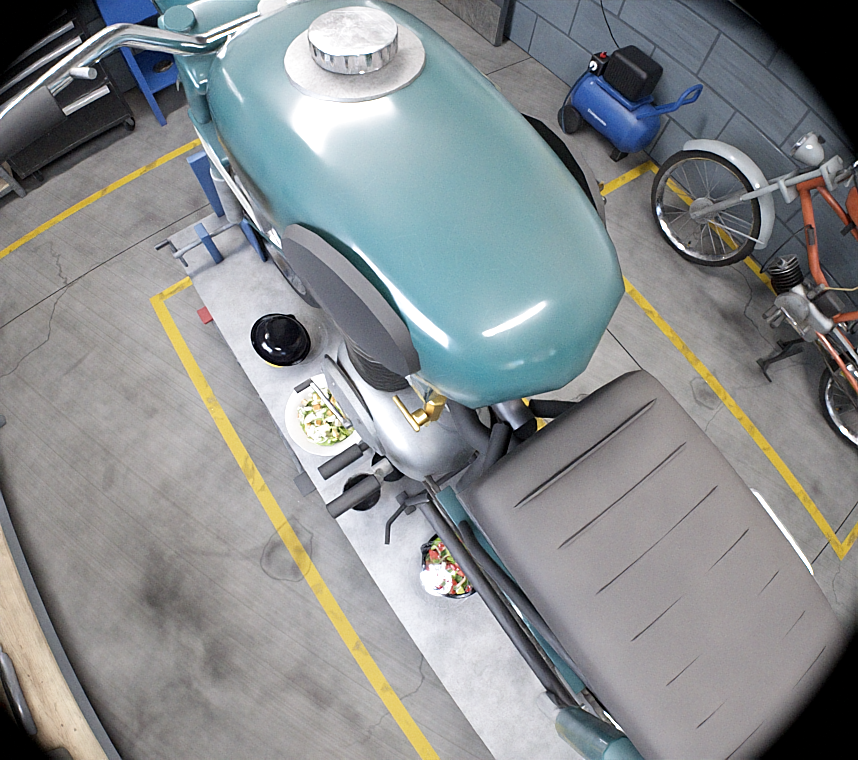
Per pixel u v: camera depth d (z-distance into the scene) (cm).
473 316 30.2
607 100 197.5
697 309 193.8
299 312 140.3
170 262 198.4
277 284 143.5
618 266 33.5
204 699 142.9
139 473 167.8
